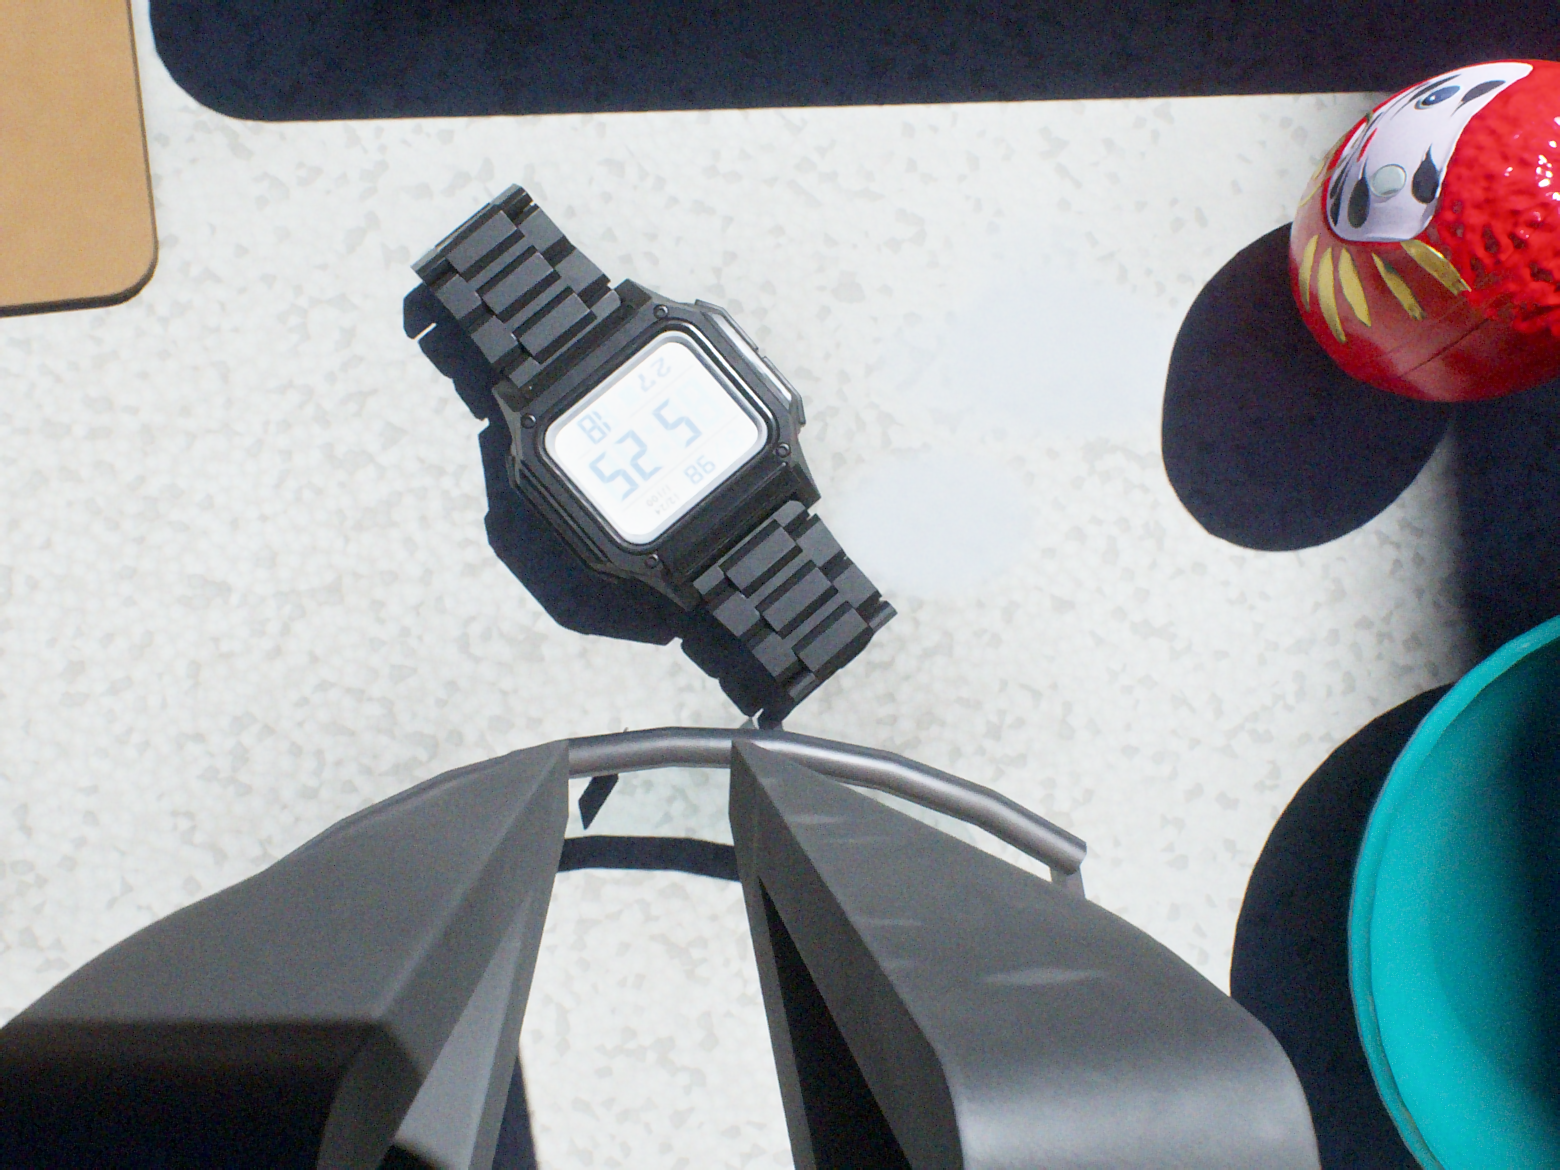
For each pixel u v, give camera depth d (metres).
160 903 0.236
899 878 0.099
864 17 0.251
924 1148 0.075
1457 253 0.198
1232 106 0.256
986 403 0.250
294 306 0.242
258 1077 0.068
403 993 0.080
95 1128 0.065
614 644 0.243
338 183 0.243
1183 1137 0.070
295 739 0.238
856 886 0.098
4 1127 0.065
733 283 0.248
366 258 0.243
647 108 0.248
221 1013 0.074
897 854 0.105
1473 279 0.198
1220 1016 0.076
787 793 0.122
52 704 0.236
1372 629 0.253
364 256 0.243
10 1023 0.071
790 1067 0.115
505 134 0.246
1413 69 0.259
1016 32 0.253
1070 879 0.207
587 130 0.247
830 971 0.098
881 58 0.251
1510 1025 0.246
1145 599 0.251
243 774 0.238
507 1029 0.116
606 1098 0.240
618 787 0.242
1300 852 0.251
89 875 0.235
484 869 0.101
